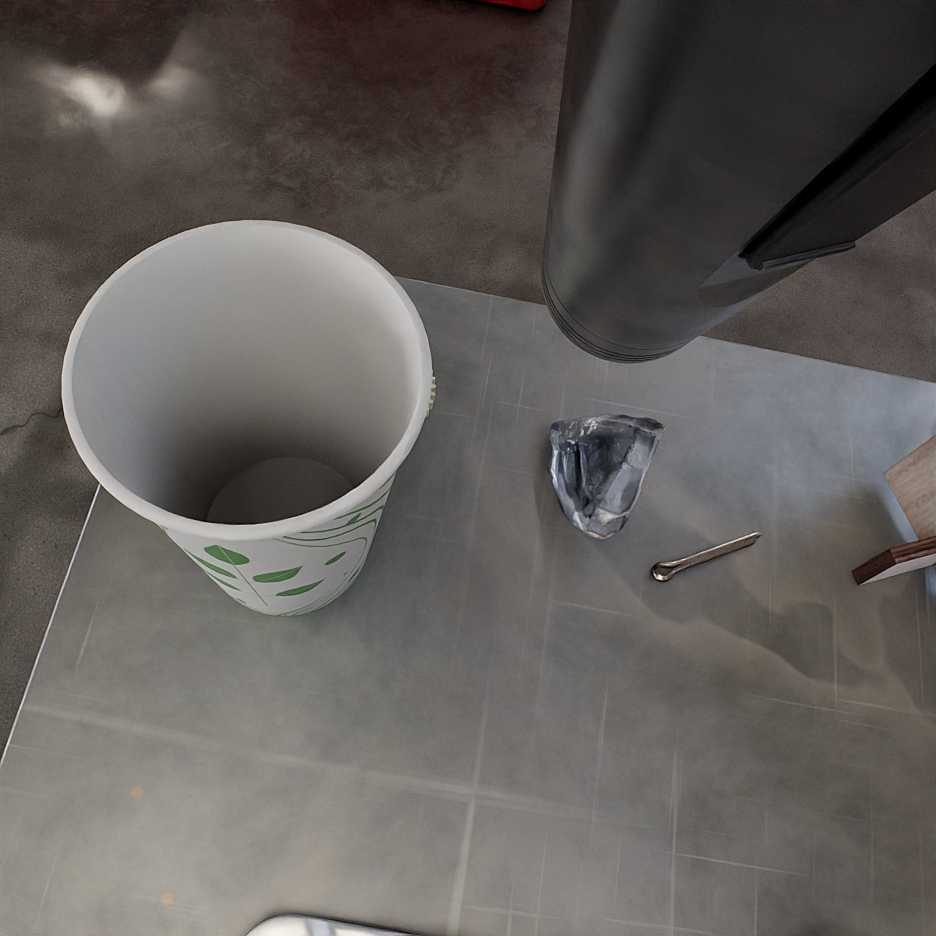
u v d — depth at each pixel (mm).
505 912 255
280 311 237
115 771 259
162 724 266
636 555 305
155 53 1473
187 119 1421
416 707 276
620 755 277
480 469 312
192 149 1396
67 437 1175
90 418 196
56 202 1328
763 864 268
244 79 1468
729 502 317
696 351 342
